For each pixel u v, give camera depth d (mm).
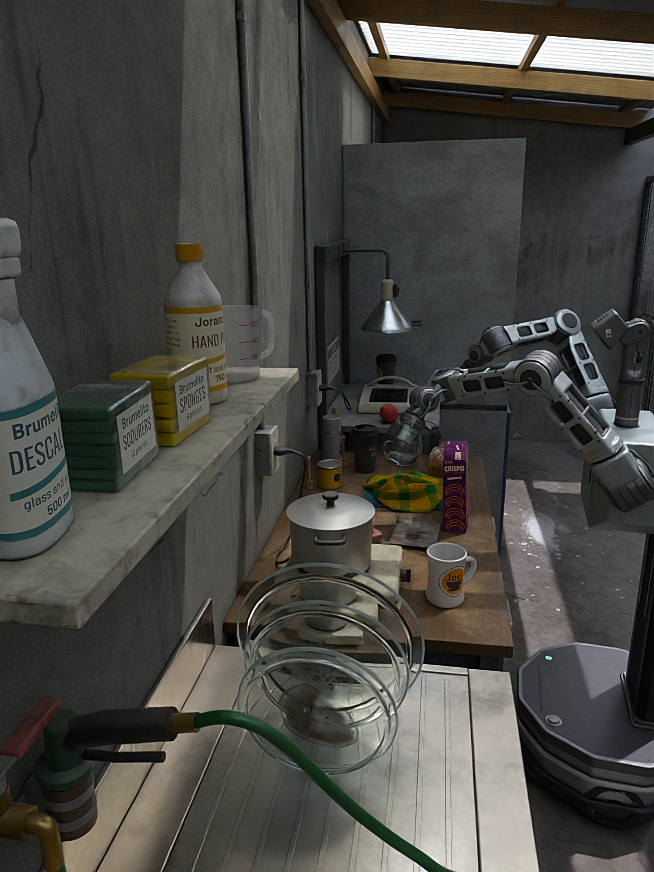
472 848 914
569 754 1909
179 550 1176
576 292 4881
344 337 3084
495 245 2913
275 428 1677
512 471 4629
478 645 1347
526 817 955
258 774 1043
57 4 753
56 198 764
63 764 705
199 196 1214
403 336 3103
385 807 980
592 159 4599
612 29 2458
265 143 1650
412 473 2124
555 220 4757
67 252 790
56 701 667
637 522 1735
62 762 704
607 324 1720
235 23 1385
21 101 695
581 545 3576
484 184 2845
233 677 1260
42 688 770
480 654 1353
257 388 1033
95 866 886
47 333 755
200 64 1196
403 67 3625
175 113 1093
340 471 2125
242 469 1549
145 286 1003
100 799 893
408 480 2037
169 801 993
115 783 935
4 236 486
